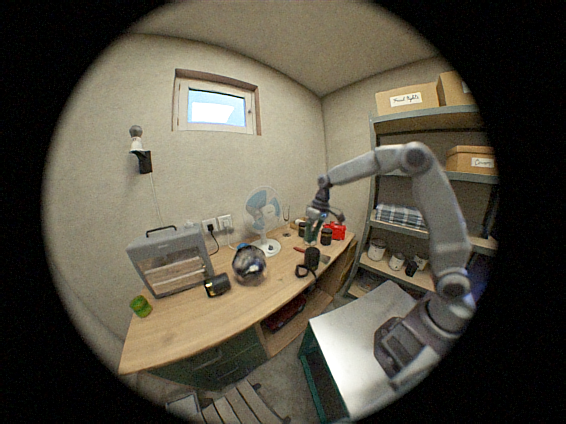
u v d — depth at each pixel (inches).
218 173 26.14
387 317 10.51
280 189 38.21
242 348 12.13
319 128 45.92
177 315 10.55
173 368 5.70
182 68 14.45
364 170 9.24
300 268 20.45
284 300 14.19
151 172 17.37
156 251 11.90
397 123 20.11
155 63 10.65
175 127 19.92
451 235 3.68
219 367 9.97
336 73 26.96
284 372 17.05
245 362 13.62
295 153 39.52
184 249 14.31
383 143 30.13
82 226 8.97
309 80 32.82
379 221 27.18
